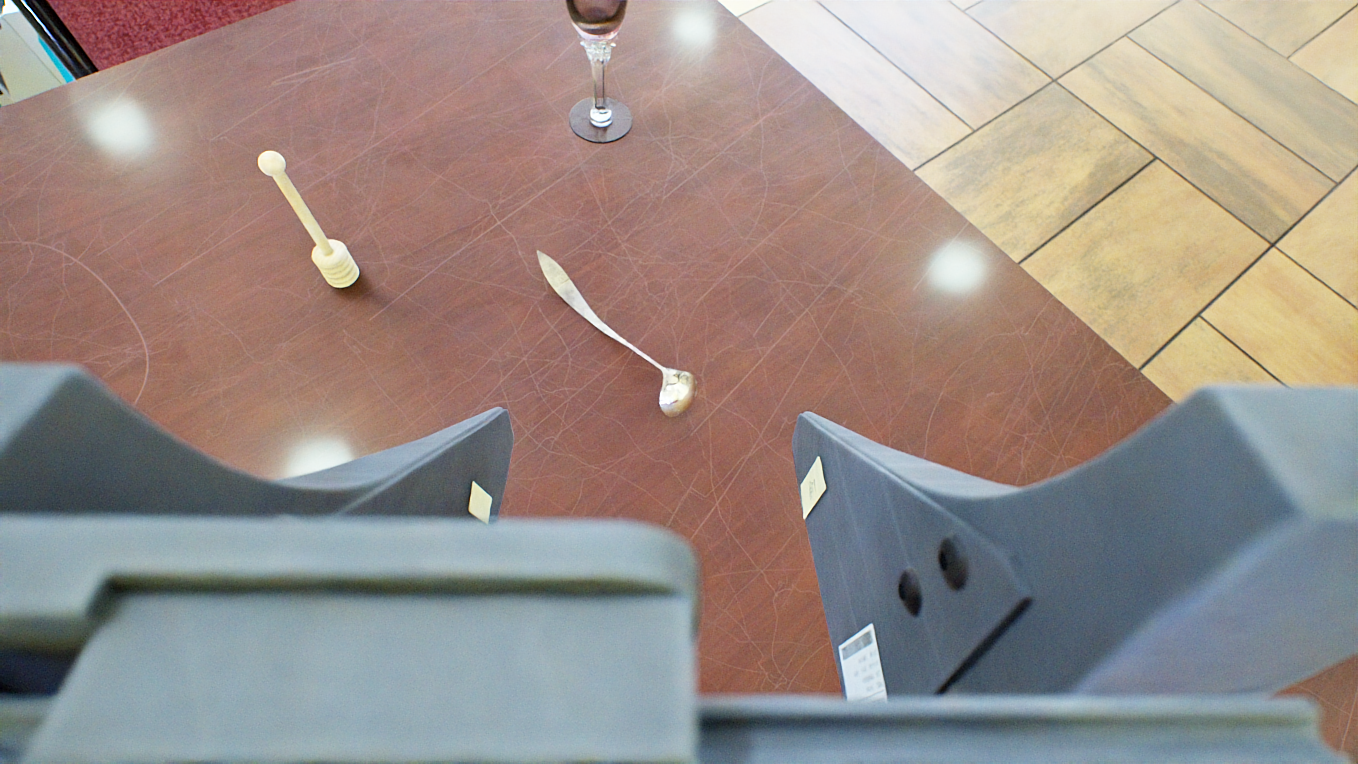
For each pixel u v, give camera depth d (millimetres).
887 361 457
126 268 447
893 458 111
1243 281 1476
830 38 1735
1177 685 62
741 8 1762
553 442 415
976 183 1549
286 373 423
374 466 99
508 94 541
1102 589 58
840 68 1687
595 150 522
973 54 1747
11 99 1054
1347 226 1571
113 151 489
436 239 475
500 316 451
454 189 495
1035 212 1522
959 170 1563
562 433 418
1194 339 1399
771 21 1748
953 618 83
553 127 529
